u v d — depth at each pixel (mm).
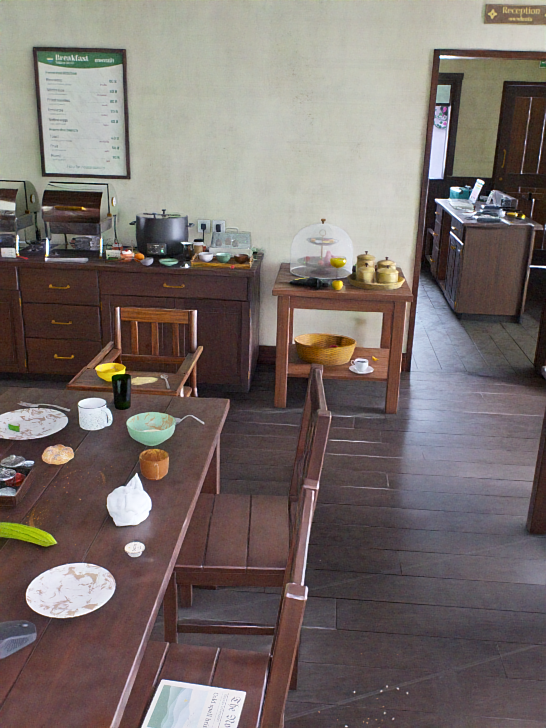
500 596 2749
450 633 2546
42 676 1308
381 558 2963
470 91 8231
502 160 8444
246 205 4836
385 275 4229
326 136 4654
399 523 3220
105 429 2312
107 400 2539
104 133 4749
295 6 4424
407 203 4748
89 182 4871
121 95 4664
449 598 2730
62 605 1479
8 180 4703
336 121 4619
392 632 2543
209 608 2639
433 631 2553
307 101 4595
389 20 4407
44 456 2083
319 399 2082
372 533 3138
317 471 2022
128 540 1725
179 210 4883
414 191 4720
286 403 4503
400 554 2994
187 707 1614
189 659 1763
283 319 4249
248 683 1695
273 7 4435
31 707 1240
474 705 2237
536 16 4329
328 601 2694
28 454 2133
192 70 4590
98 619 1457
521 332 6122
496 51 4406
